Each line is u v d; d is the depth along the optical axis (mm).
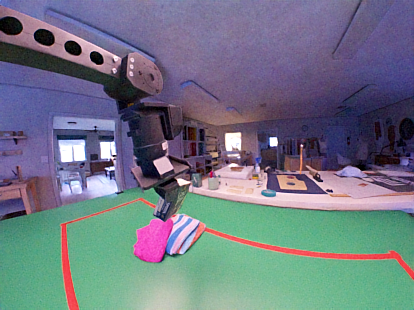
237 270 246
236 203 671
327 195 548
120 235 364
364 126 2950
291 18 669
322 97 2329
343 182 670
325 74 1414
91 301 108
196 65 1558
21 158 804
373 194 381
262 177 1133
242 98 2925
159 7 615
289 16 654
